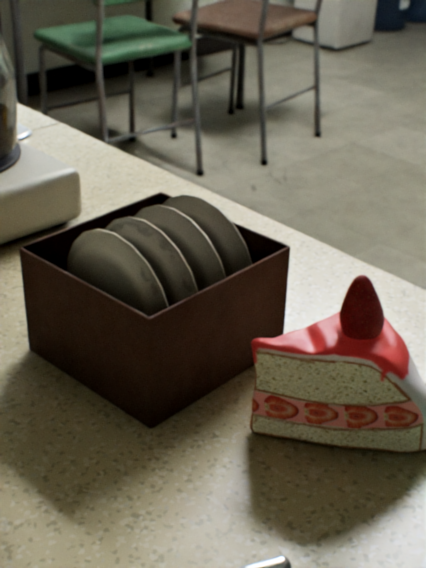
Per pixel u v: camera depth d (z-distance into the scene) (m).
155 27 3.049
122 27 3.041
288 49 4.639
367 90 4.050
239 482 0.467
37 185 0.685
